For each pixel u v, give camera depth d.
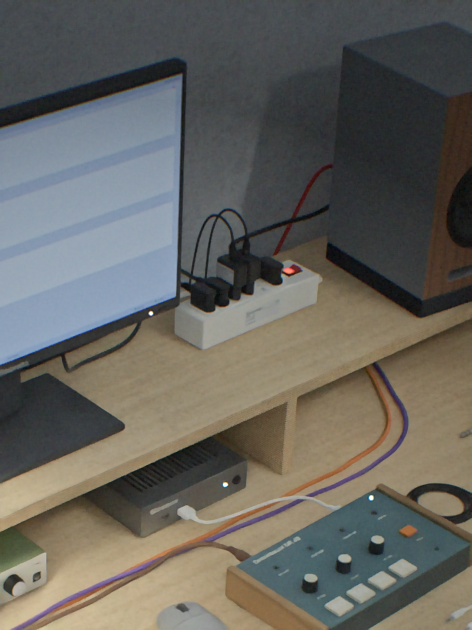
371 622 1.877
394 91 2.077
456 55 2.107
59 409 1.970
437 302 2.180
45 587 1.940
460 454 2.174
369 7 2.297
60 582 1.947
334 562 1.917
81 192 1.825
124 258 1.916
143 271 1.946
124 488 2.022
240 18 2.151
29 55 1.961
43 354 1.906
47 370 2.064
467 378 2.327
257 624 1.891
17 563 1.894
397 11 2.337
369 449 2.170
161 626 1.859
